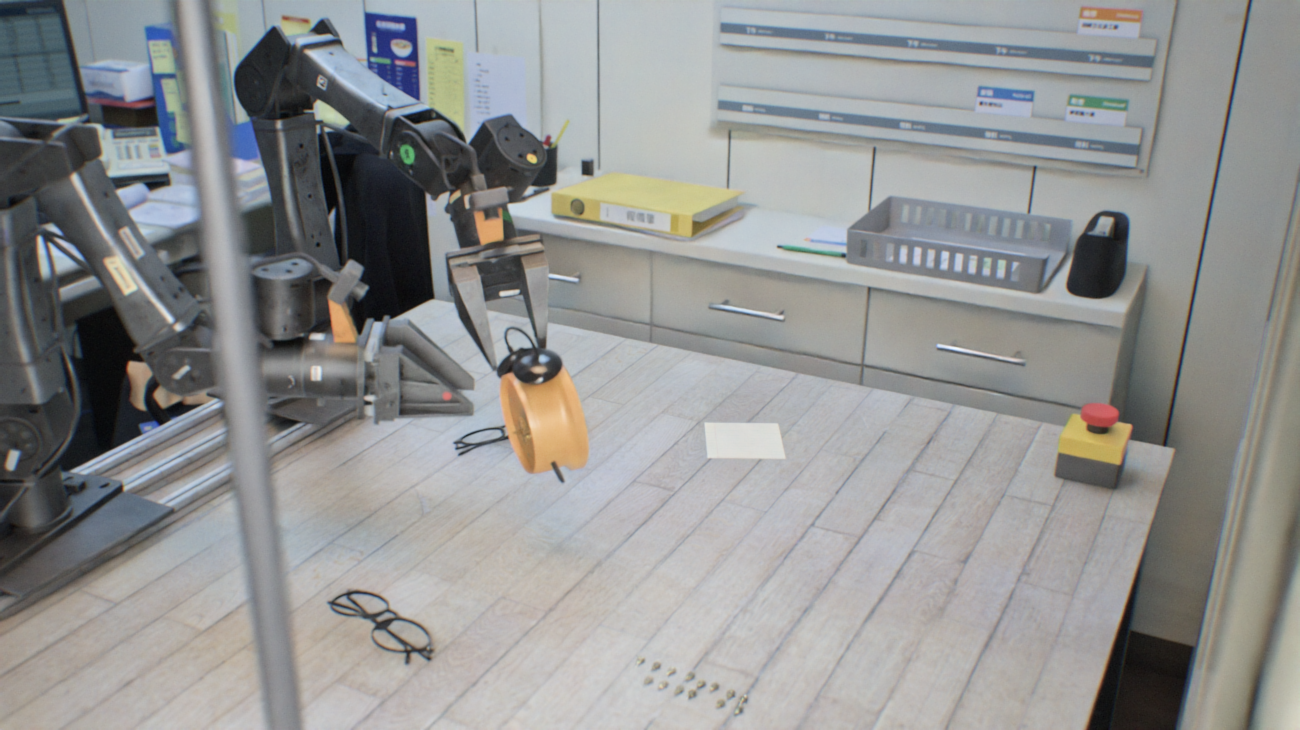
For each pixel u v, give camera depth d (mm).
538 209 2586
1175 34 2147
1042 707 1092
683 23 2551
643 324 2533
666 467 1493
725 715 1080
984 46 2283
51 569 1235
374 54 2930
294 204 1526
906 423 1606
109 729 1059
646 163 2703
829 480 1466
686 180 2674
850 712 1085
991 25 2272
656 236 2423
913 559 1310
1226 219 2213
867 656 1158
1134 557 1316
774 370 1758
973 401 2261
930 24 2313
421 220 2519
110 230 1160
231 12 3057
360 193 2448
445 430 1580
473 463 1500
